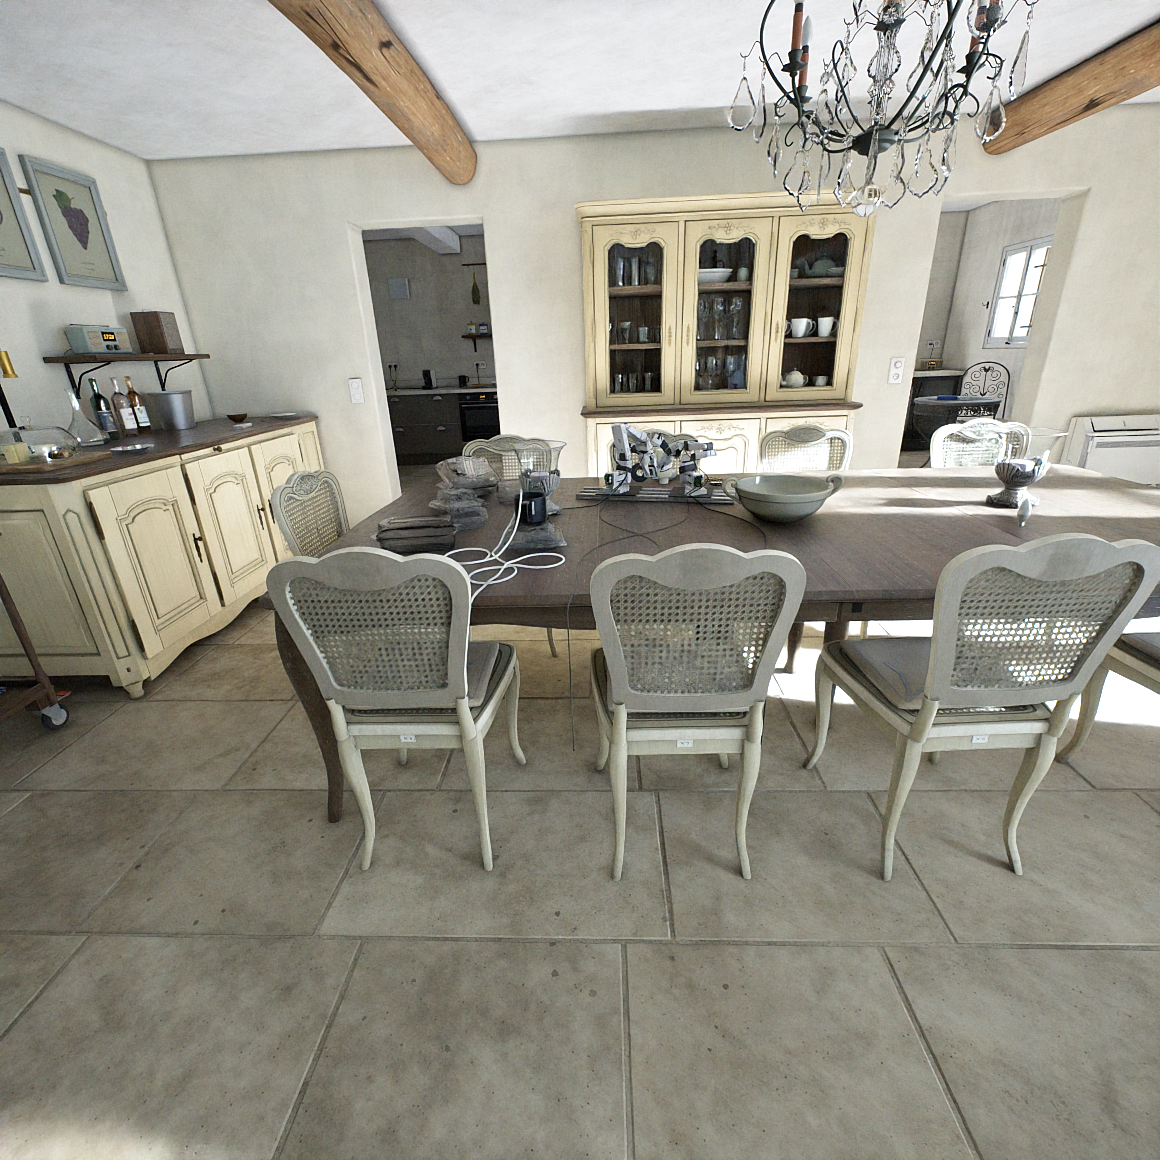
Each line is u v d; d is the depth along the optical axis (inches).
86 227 118.24
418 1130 41.25
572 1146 40.11
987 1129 40.16
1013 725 53.09
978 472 97.79
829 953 52.11
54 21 79.71
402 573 46.95
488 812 69.59
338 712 54.98
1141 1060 43.62
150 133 119.25
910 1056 44.42
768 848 63.17
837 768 74.57
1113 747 76.37
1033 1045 44.79
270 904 58.87
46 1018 49.31
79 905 59.60
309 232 138.95
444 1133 41.04
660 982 50.27
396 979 51.32
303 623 50.58
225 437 116.47
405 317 287.23
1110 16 88.89
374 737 57.54
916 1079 43.03
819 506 72.25
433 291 282.33
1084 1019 46.36
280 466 136.22
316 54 90.96
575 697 92.14
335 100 107.37
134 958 54.03
